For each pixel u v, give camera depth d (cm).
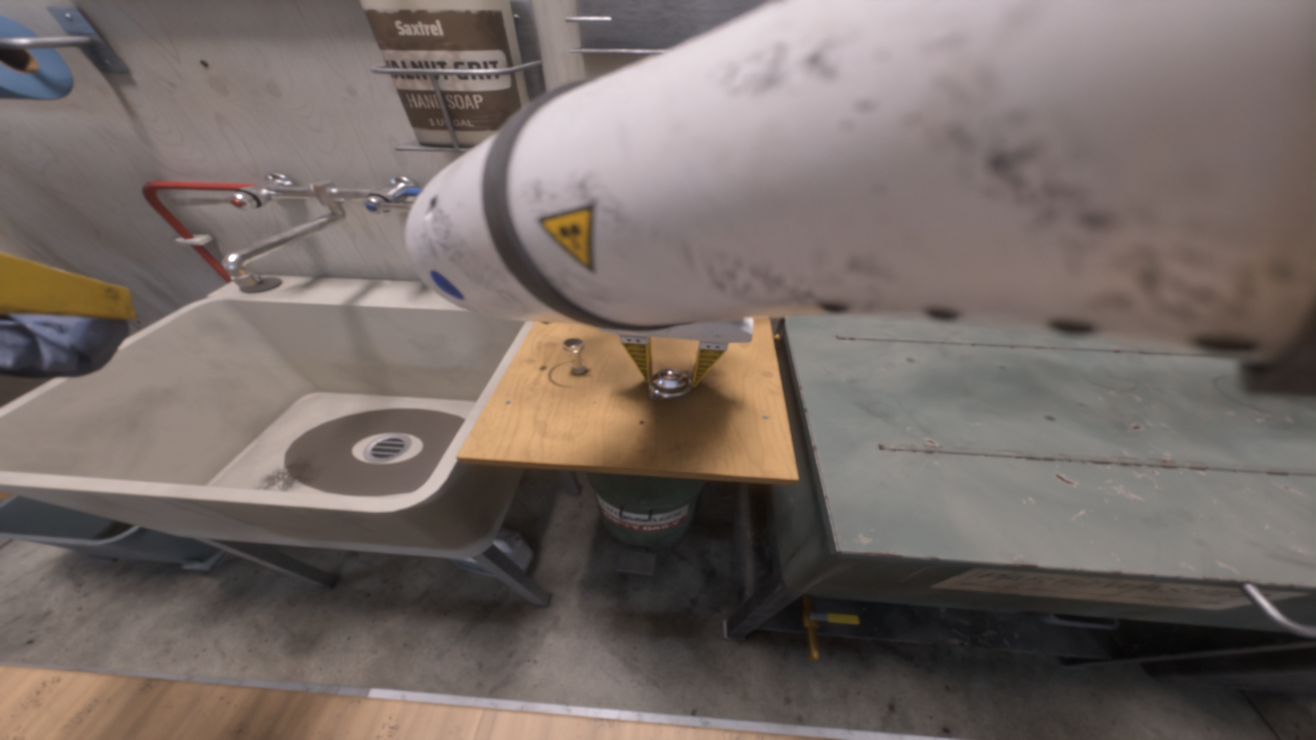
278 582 115.7
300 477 83.9
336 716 29.3
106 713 29.3
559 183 11.4
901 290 7.9
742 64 7.7
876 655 103.2
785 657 102.8
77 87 63.3
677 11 50.7
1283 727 93.1
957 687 98.3
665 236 10.1
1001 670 100.9
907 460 47.7
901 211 6.5
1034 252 5.8
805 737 28.6
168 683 30.6
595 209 10.9
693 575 117.7
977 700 96.5
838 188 6.9
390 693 87.3
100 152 71.2
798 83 6.9
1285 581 37.7
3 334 19.1
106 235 85.3
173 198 65.8
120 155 71.4
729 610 110.8
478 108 49.6
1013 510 43.0
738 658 102.5
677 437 50.9
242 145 68.4
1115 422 52.4
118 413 69.6
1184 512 42.9
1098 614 55.9
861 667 101.3
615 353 63.4
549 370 60.3
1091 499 44.0
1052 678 99.7
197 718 29.1
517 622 108.4
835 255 7.9
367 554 121.8
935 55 5.4
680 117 8.7
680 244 10.0
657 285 11.7
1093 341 65.4
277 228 80.7
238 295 82.8
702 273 10.4
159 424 74.9
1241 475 46.4
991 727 92.8
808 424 52.1
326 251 84.2
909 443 49.6
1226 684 91.0
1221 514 42.7
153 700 29.9
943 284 7.2
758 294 10.4
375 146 66.9
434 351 88.4
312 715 29.3
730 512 132.6
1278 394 5.7
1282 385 5.3
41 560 120.0
